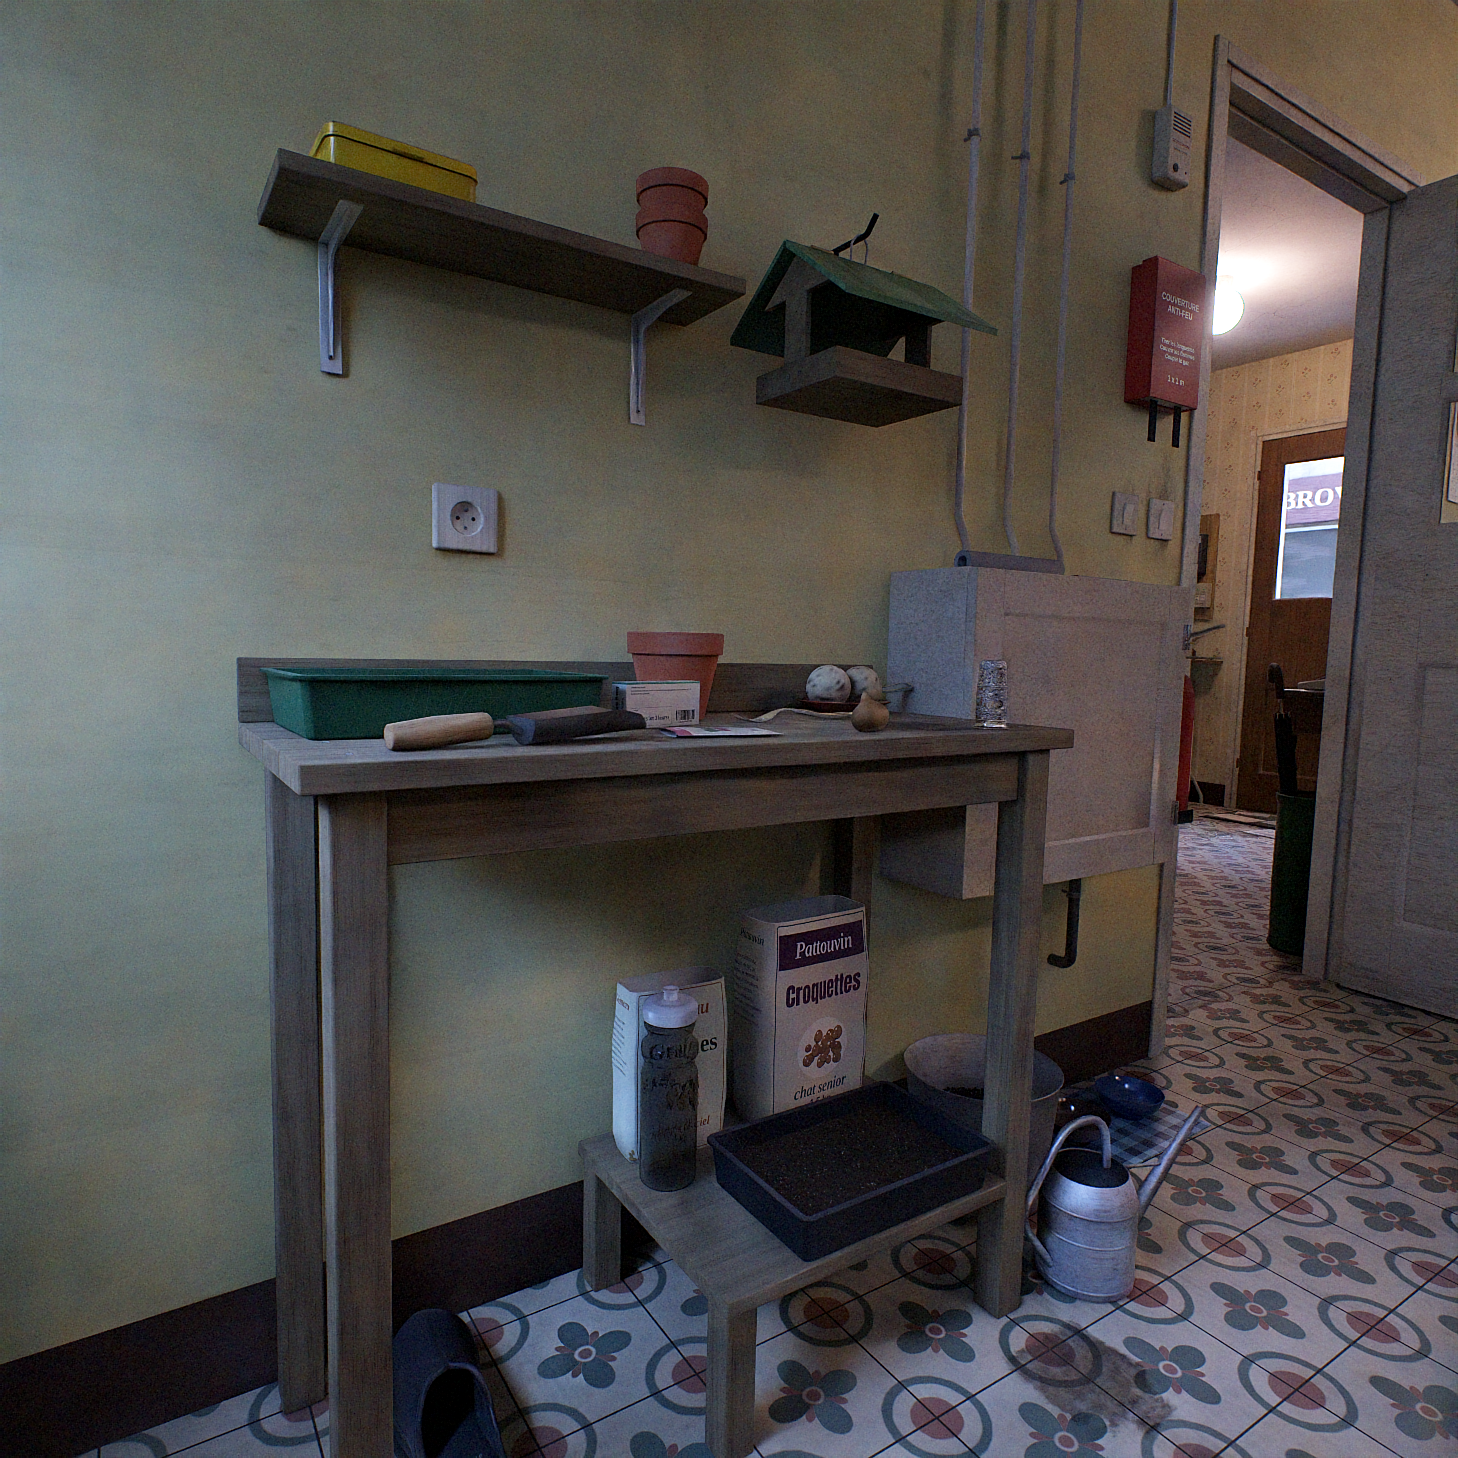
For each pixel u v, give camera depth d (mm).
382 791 740
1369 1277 1337
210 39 951
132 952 985
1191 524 1952
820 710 1352
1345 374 4931
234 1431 1034
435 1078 1177
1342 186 2292
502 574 1166
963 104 1514
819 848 1488
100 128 908
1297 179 3288
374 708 870
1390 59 2244
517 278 1112
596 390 1213
